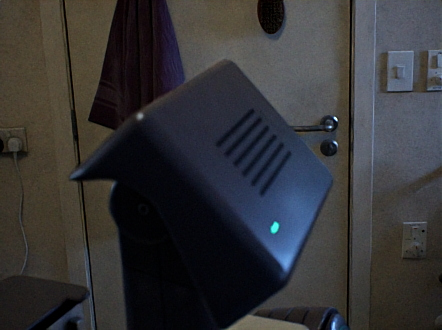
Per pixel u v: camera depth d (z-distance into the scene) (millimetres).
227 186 431
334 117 2228
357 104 2205
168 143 415
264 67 2194
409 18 2142
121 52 2156
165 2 2051
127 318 545
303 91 2213
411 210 2312
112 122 2244
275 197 472
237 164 460
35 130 2255
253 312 2426
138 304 537
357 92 2195
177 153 415
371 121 2220
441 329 2430
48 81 2199
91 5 2149
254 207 440
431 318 2419
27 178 2300
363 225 2316
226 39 2171
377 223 2326
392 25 2149
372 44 2153
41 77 2208
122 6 2140
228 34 2167
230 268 422
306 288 2399
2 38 2176
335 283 2392
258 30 2163
